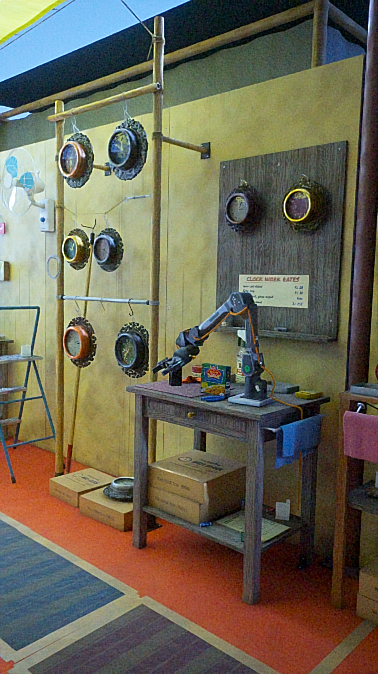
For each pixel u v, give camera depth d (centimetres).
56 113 318.6
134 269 337.3
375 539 242.7
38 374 386.0
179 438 319.2
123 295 345.3
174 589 229.8
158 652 191.0
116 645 194.1
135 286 337.5
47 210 384.7
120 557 255.1
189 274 307.4
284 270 264.7
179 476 250.7
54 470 369.0
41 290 405.5
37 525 286.3
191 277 306.5
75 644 194.2
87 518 295.8
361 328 239.6
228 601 222.2
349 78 239.8
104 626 204.4
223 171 286.1
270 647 195.2
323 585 236.1
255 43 311.5
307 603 222.5
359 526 248.3
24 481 347.9
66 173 308.0
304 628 206.5
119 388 352.6
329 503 256.7
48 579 235.2
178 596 224.8
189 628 204.2
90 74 419.5
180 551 262.0
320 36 279.0
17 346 431.6
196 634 200.9
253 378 227.0
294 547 269.1
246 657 189.5
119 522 282.4
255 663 186.7
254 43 312.2
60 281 327.3
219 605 219.3
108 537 274.6
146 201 327.2
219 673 181.6
